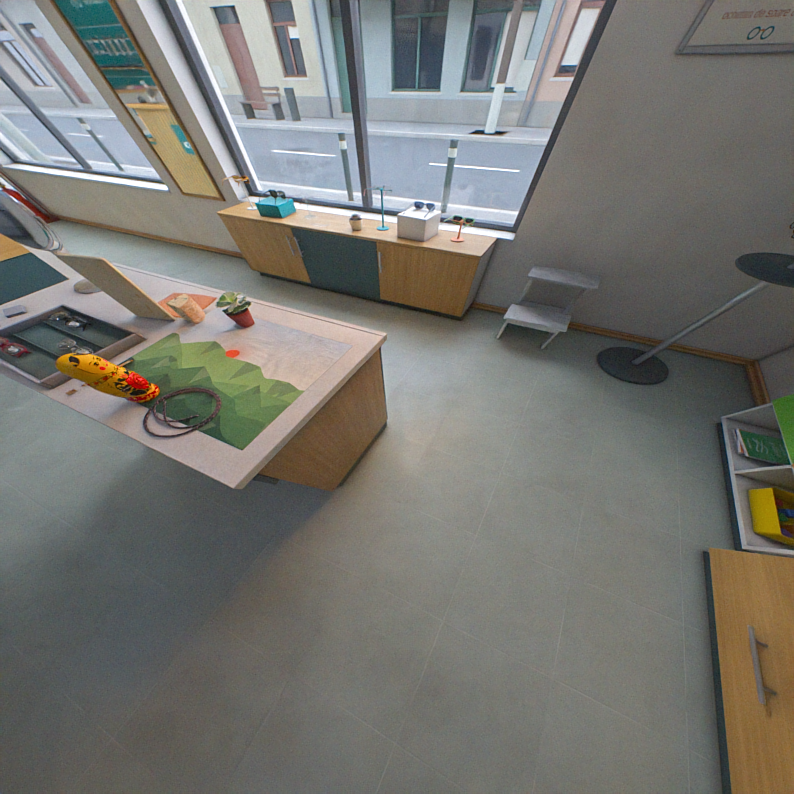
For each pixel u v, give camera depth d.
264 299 2.237
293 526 1.141
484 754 0.761
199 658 0.891
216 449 0.495
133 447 1.386
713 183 1.085
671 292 1.499
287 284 2.383
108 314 0.768
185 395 0.576
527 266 1.681
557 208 1.357
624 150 1.099
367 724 0.798
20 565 1.063
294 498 1.214
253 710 0.818
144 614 0.964
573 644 0.902
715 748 0.763
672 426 1.426
